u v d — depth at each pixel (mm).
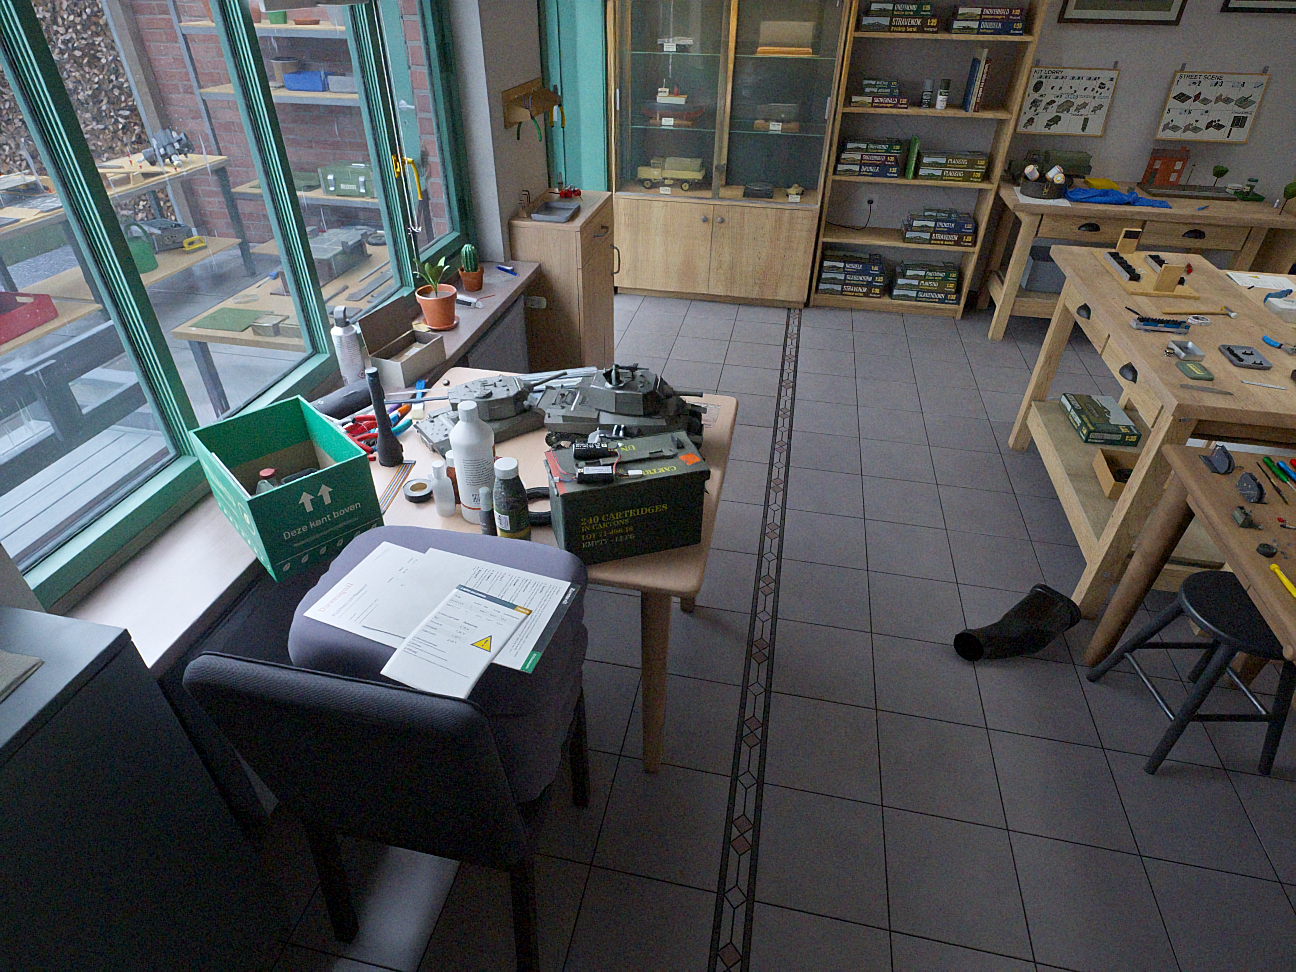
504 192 2829
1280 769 1953
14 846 929
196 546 1508
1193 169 3997
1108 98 3867
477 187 2786
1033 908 1659
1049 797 1881
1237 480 1736
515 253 2962
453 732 964
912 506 2884
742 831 1800
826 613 2406
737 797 1873
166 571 1446
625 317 4385
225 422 1533
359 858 1738
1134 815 1843
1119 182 4072
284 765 1162
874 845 1775
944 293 4355
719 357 3954
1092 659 2211
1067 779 1923
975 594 2485
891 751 1987
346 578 1279
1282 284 2669
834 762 1958
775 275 4381
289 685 1008
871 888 1692
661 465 1427
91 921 1060
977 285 4573
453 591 1259
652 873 1715
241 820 1742
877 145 4007
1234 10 3577
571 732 1589
